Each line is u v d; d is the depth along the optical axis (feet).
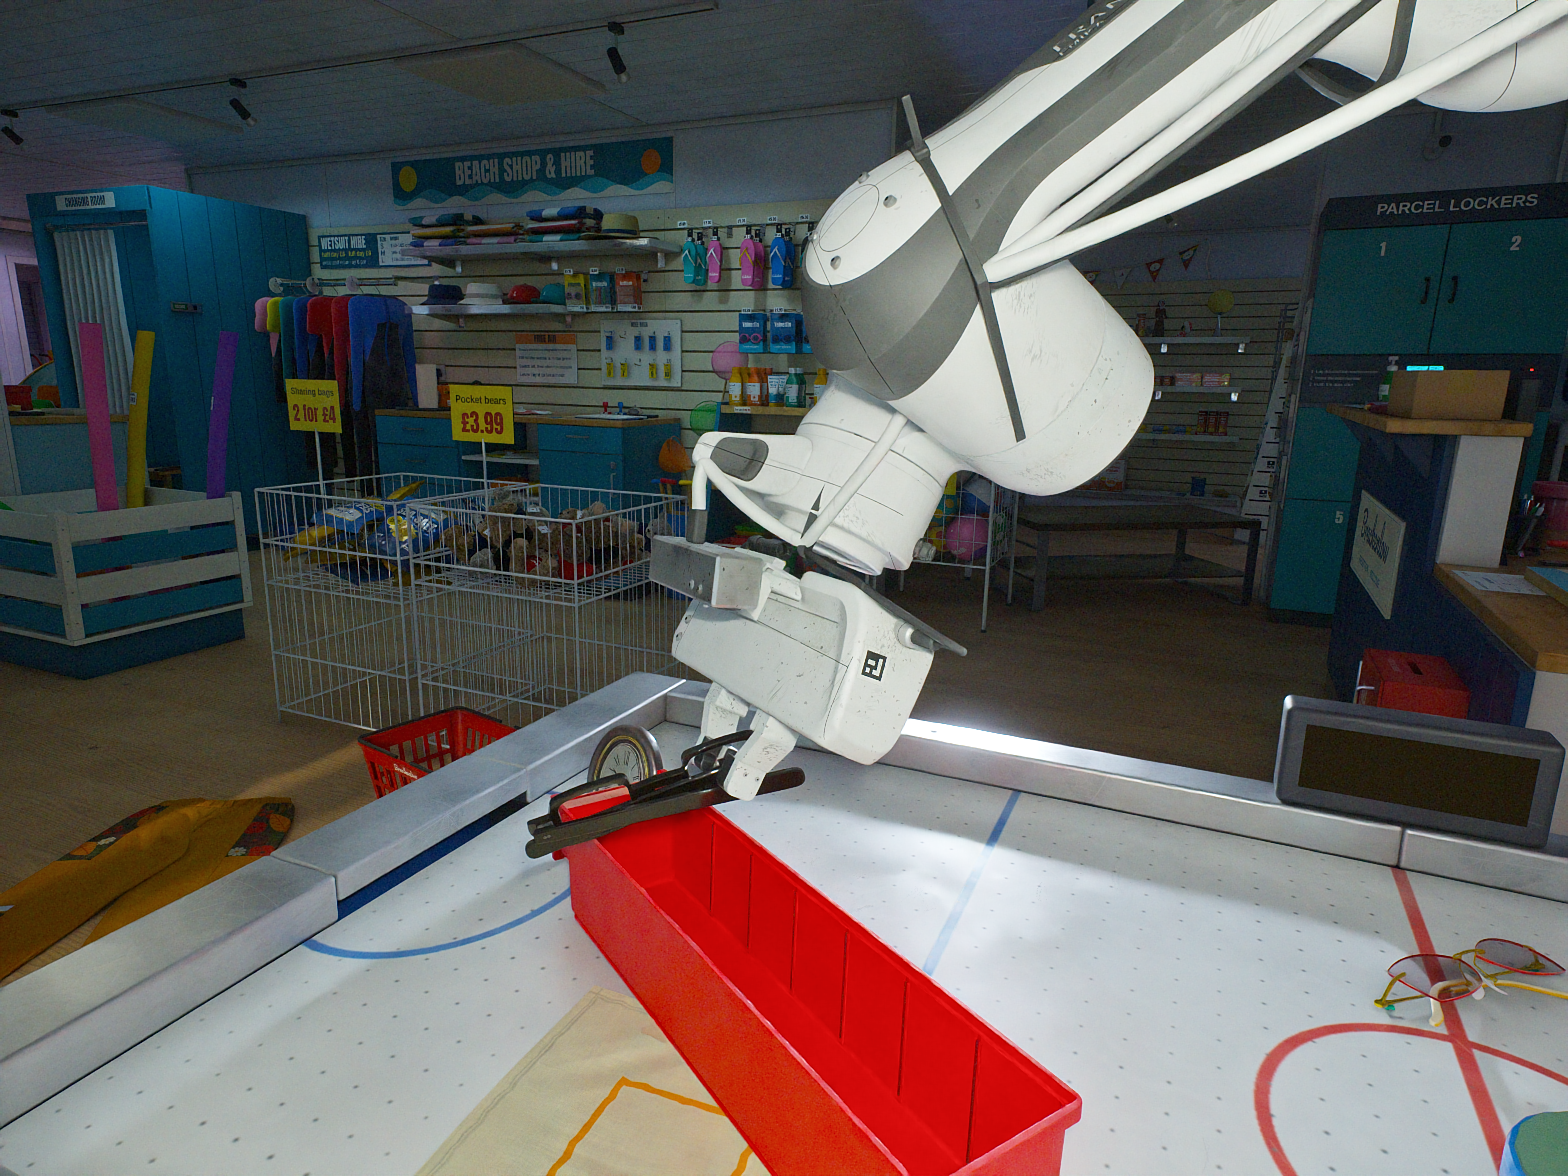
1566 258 12.598
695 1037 1.699
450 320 17.703
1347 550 11.143
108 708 10.427
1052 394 1.307
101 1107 1.647
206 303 17.470
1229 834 2.671
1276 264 25.319
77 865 7.136
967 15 10.644
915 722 3.153
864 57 12.080
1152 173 1.074
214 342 17.676
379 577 9.033
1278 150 0.951
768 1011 1.873
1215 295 25.435
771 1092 1.478
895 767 3.071
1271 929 2.219
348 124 16.085
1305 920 2.260
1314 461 14.213
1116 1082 1.731
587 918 2.125
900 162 1.228
